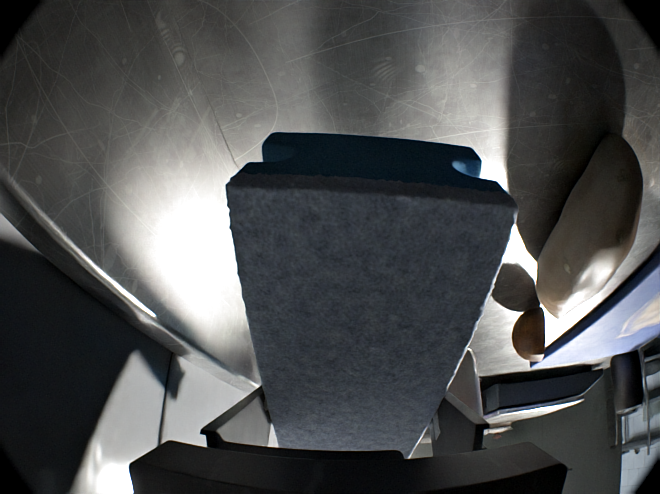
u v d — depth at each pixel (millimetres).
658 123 114
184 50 118
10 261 64
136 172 98
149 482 57
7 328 61
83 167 74
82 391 89
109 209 86
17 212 57
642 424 1983
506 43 109
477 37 110
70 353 87
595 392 929
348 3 105
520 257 241
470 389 383
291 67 131
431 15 105
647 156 135
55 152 62
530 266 251
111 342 109
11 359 60
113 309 104
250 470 64
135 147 96
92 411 91
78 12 56
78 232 73
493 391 620
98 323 103
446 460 68
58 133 62
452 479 58
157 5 92
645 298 266
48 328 78
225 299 166
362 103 146
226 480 58
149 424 124
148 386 128
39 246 70
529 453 62
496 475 55
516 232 215
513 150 157
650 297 264
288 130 162
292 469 67
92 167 77
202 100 139
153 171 108
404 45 119
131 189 96
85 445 83
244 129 162
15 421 55
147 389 127
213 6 105
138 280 100
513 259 244
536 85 122
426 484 57
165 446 70
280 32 117
